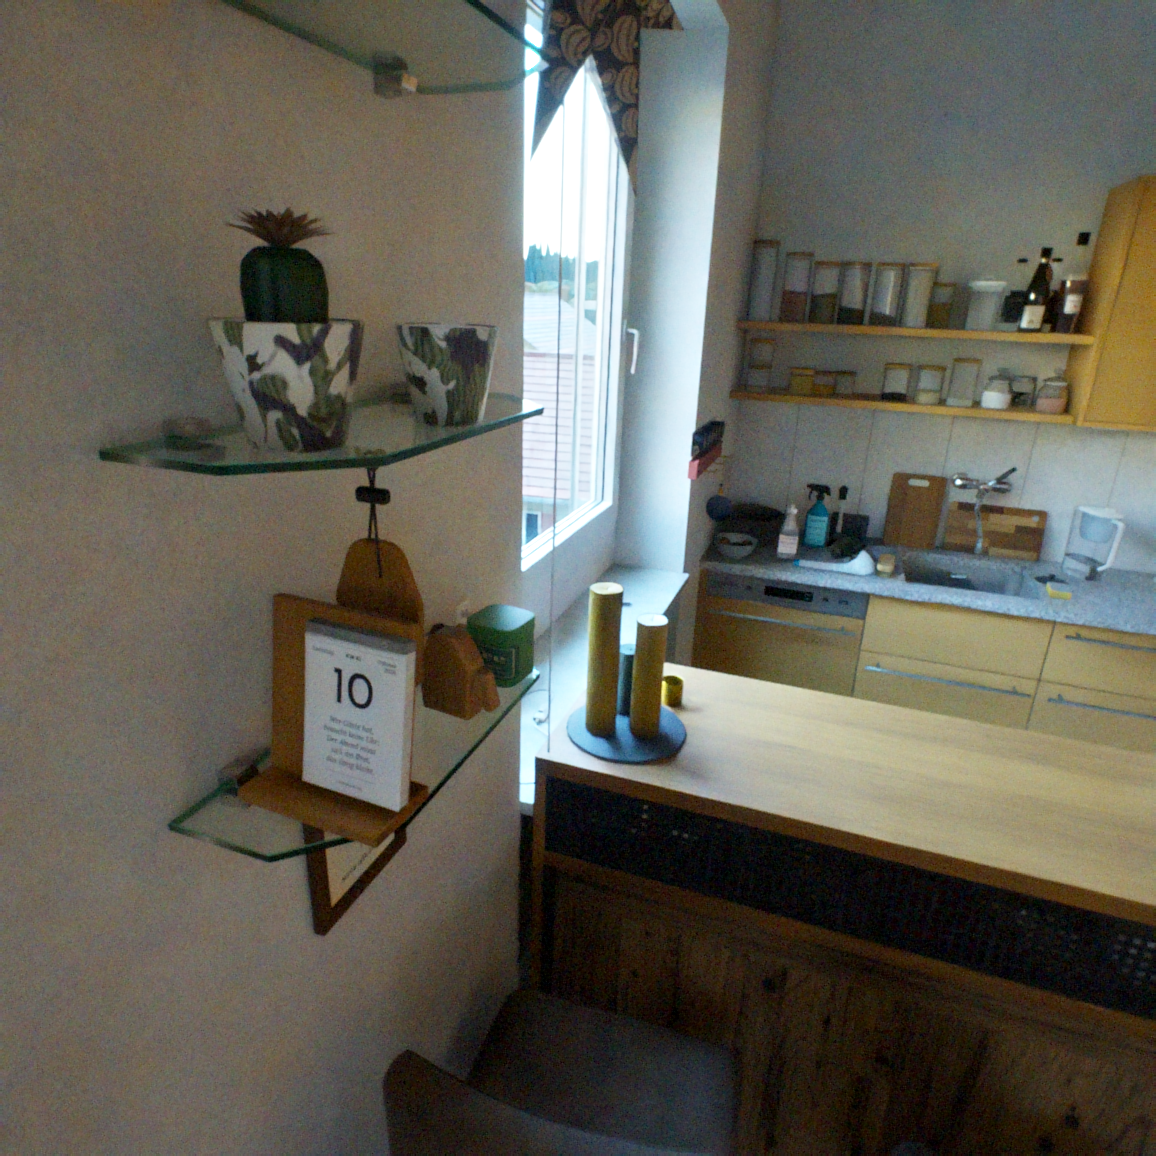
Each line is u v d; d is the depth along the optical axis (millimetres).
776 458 3327
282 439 515
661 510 2592
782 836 1251
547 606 2136
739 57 2269
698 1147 1100
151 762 601
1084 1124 1225
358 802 635
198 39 545
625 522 2651
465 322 965
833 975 1300
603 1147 785
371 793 622
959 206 2819
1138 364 2499
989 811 1260
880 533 3276
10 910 509
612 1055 1229
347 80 696
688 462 2446
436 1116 814
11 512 471
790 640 2947
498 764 1294
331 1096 937
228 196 590
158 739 604
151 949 630
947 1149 1333
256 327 476
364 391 789
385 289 797
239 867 716
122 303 520
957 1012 1240
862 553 2879
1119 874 1129
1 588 472
